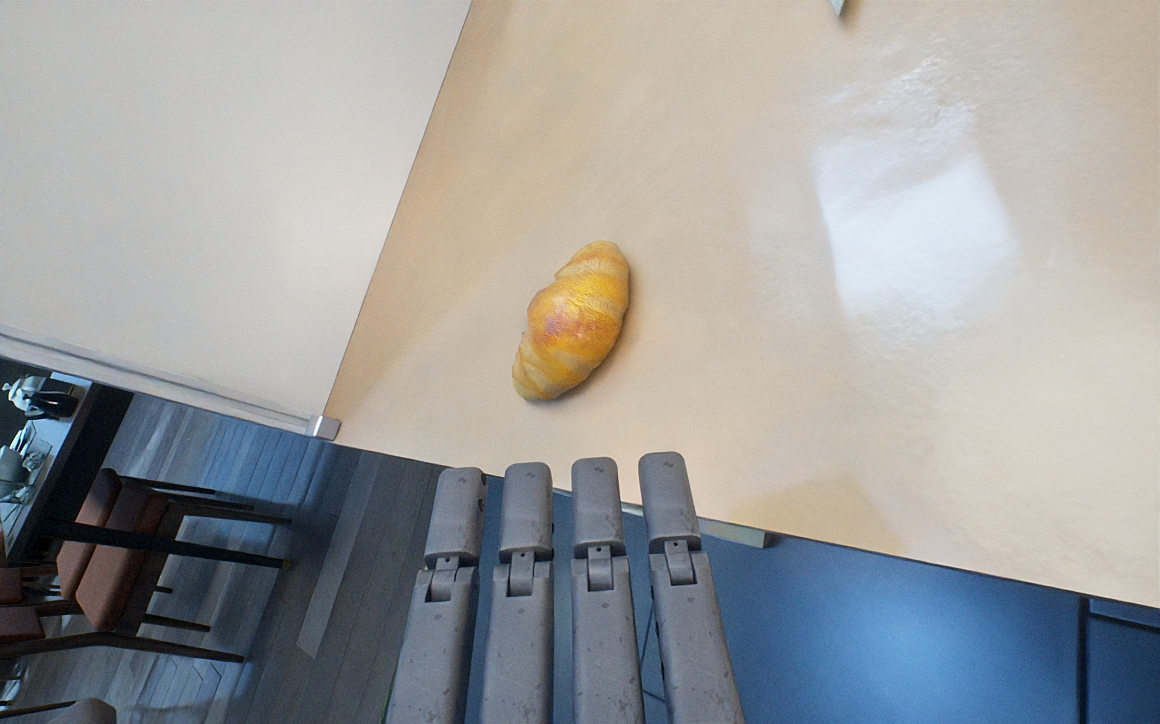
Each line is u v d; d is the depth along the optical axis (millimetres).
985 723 723
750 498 223
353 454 2041
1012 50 219
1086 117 194
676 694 121
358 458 2008
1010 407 179
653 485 163
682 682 122
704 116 320
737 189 284
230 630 2175
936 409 192
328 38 521
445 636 135
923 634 796
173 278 431
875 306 218
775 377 235
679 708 119
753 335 248
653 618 1067
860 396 210
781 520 212
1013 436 176
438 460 367
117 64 411
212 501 2330
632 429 273
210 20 454
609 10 431
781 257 253
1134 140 183
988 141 213
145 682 2531
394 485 1797
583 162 381
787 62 293
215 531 2631
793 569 937
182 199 437
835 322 226
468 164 495
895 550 185
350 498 1945
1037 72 210
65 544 2424
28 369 4973
